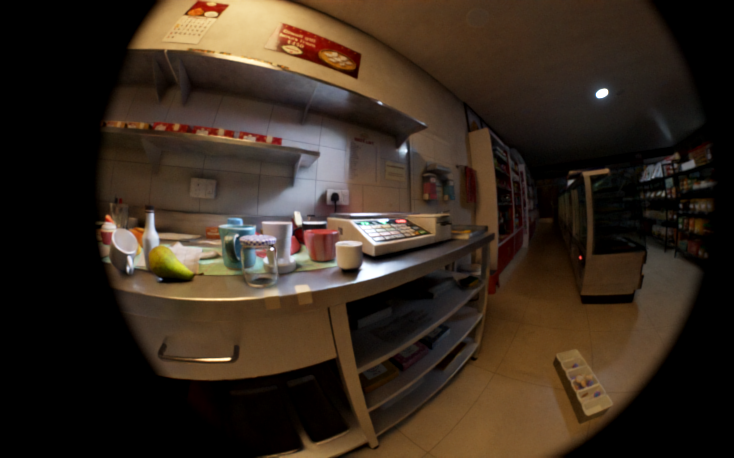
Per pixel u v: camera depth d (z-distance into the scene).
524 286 1.586
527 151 4.388
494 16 0.917
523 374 0.480
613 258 0.751
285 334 0.191
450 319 0.749
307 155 0.652
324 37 0.901
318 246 0.374
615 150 3.202
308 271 0.316
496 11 0.861
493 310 1.261
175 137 0.251
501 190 2.655
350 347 0.269
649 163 2.812
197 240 0.335
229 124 0.535
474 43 1.274
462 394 0.463
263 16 0.558
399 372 0.406
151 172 0.231
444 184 1.687
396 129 1.205
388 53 1.351
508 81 1.760
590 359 0.328
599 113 1.825
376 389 0.321
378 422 0.266
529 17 0.814
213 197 0.460
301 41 0.780
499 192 2.925
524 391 0.364
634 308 0.407
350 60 1.054
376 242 0.454
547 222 6.836
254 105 0.622
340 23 0.992
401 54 1.483
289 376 0.407
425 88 1.686
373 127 1.158
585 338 0.504
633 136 2.049
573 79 1.361
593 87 1.330
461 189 1.938
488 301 1.444
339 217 0.642
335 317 0.266
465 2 0.839
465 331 0.628
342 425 0.225
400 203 1.259
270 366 0.148
